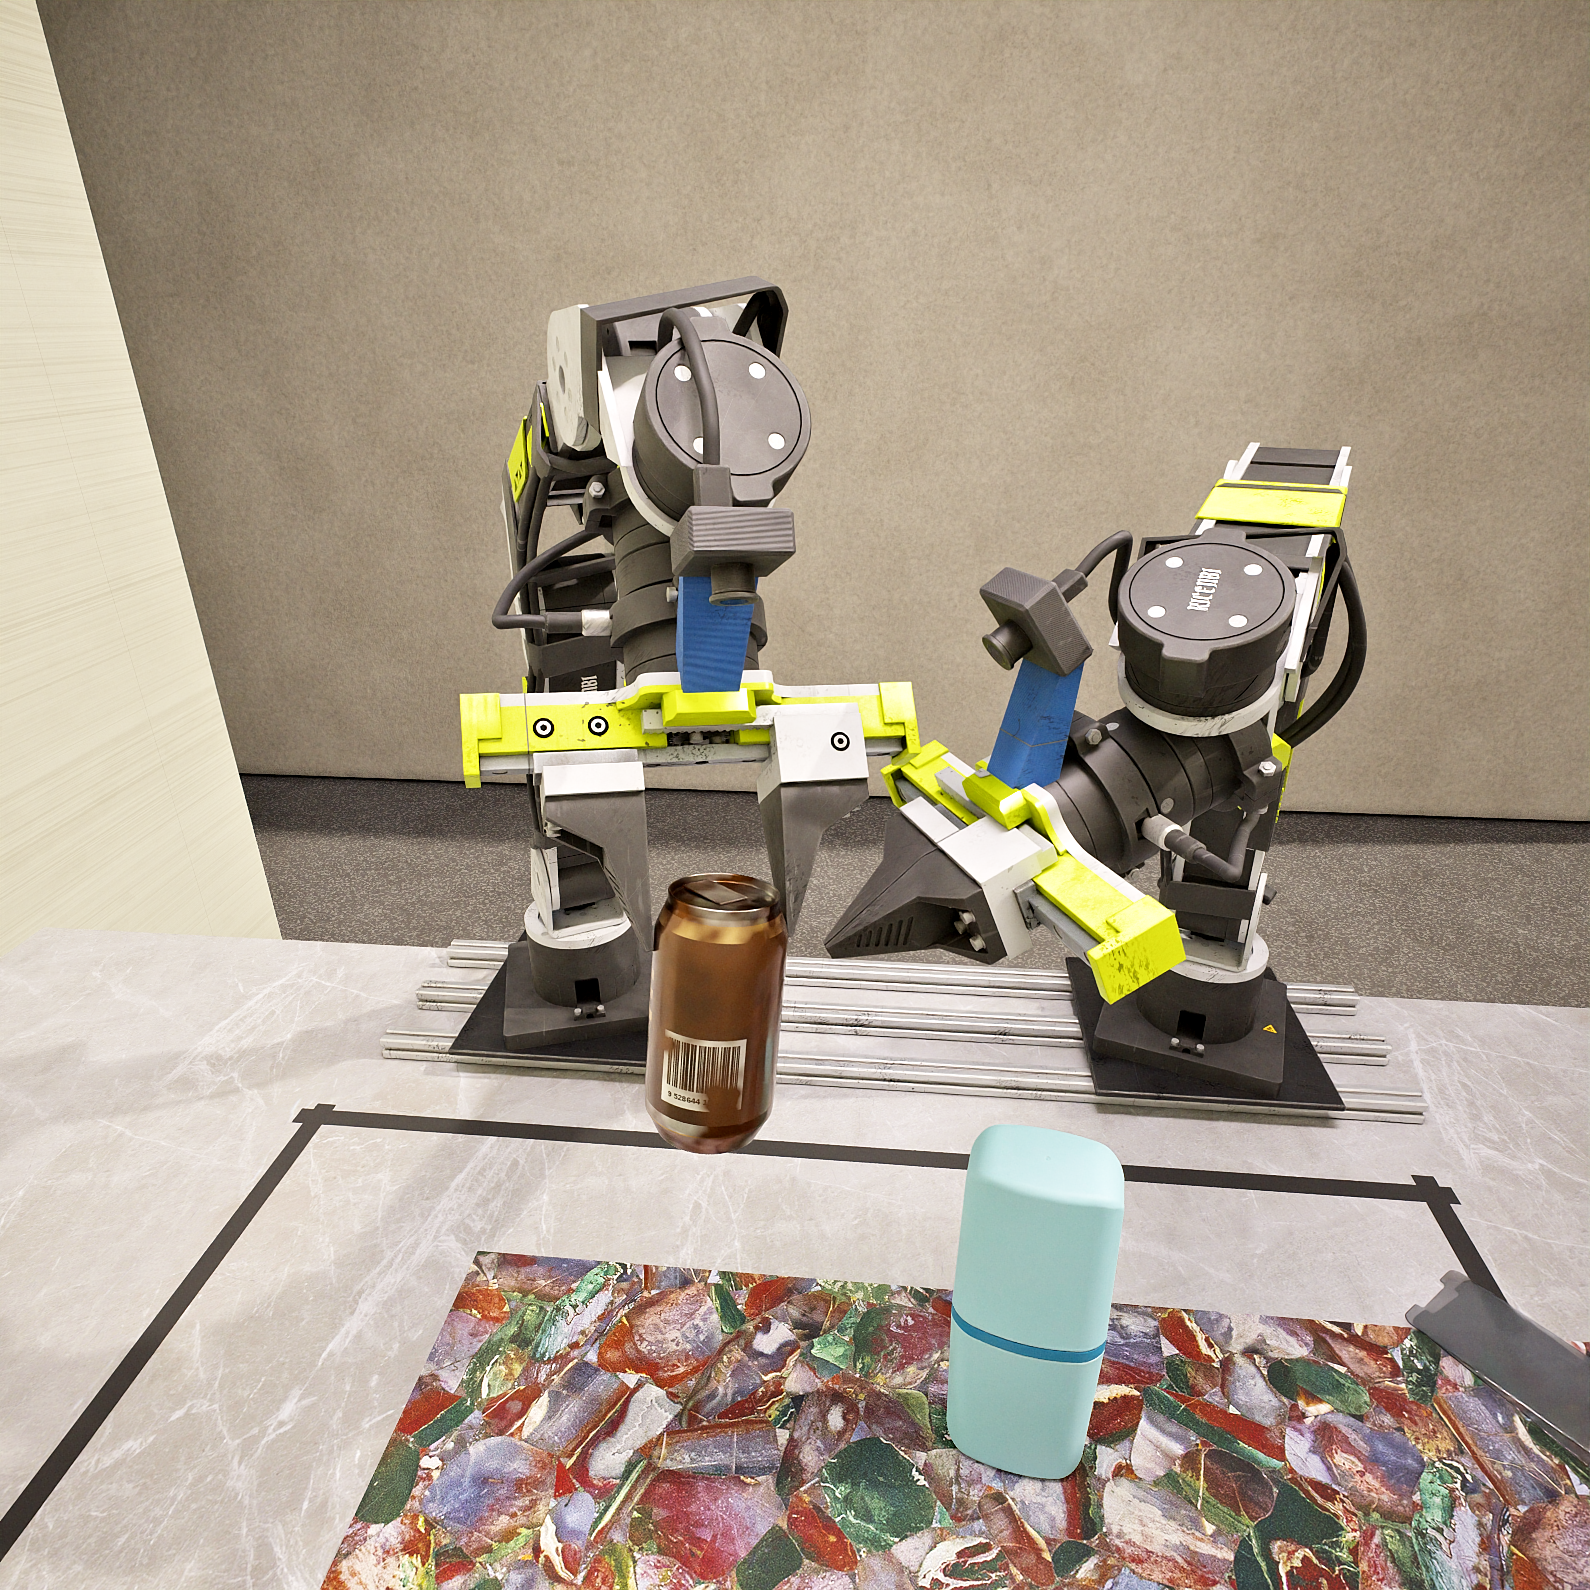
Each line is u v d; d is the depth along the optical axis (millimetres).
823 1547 531
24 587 1465
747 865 2793
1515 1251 695
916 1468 567
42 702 1503
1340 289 2465
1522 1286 670
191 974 1003
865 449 2733
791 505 2815
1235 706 390
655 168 2507
